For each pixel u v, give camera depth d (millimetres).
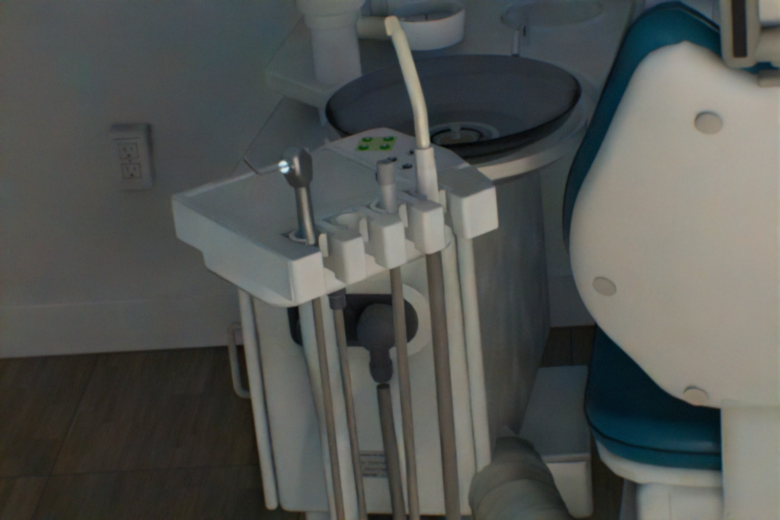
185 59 3874
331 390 2403
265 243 2116
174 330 4100
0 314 4107
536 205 3062
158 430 3815
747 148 2087
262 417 2739
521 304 2934
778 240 2156
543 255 3126
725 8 1967
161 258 4044
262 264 2123
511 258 2854
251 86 3888
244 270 2160
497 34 2835
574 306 4029
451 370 2651
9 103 3930
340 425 2533
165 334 4104
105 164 3970
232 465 3676
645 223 2196
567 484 3391
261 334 2684
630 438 2452
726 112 2067
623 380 2543
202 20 3841
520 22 2728
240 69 3876
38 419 3895
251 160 2669
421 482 2729
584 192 2226
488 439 2691
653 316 2293
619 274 2269
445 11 2789
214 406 3878
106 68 3890
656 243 2209
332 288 2198
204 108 3912
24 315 4105
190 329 4097
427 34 2712
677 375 2357
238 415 3838
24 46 3882
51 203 4009
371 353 2608
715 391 2358
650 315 2294
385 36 2790
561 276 4007
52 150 3964
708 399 2374
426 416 2686
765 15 2014
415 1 2791
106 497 3617
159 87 3900
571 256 2308
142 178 3929
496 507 2649
